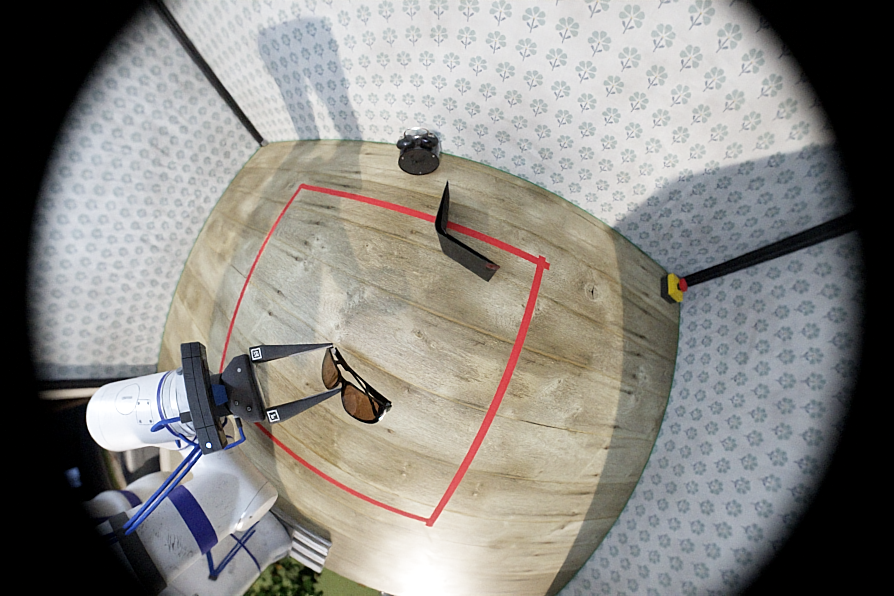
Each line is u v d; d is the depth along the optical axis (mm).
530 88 221
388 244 404
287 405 201
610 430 311
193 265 391
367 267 392
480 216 423
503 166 442
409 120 386
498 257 401
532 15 97
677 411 267
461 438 319
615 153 250
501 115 304
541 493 279
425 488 288
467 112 324
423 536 248
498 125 331
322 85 287
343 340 357
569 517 251
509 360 355
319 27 134
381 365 349
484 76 229
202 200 385
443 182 445
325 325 363
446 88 277
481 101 287
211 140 301
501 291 385
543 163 377
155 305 275
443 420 328
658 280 404
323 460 291
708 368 223
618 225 409
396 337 362
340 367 345
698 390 230
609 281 397
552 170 383
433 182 444
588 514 247
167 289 324
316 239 407
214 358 324
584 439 310
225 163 413
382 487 284
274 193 450
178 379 94
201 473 83
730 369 160
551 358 356
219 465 111
